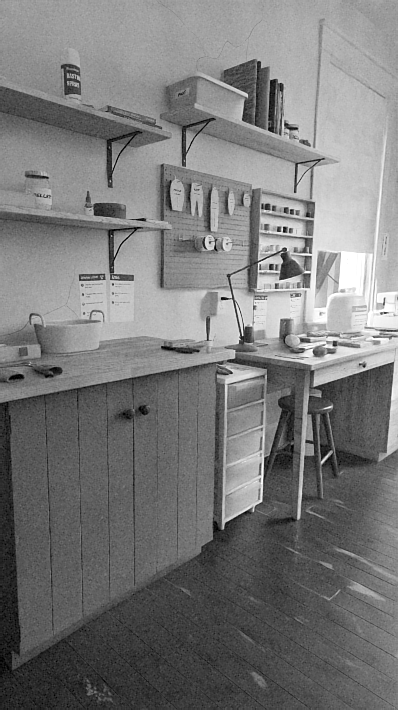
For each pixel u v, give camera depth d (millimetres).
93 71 1793
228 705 1267
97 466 1416
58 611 1383
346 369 2308
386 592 1717
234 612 1601
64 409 1307
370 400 2872
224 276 2450
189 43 2114
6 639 1362
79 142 1786
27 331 1729
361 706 1274
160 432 1589
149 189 2053
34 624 1330
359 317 3071
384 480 2638
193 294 2334
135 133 1757
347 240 3411
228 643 1470
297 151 2550
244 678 1348
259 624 1549
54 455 1304
